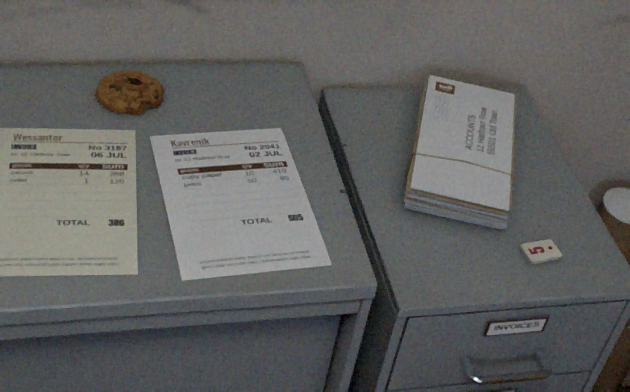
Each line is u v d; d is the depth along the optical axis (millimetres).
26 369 994
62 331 920
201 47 1201
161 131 1092
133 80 1130
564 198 1167
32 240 943
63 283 912
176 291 924
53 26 1138
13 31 1131
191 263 951
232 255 966
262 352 1057
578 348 1121
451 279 1042
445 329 1042
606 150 1478
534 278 1061
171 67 1181
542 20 1287
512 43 1302
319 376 1108
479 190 1105
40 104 1096
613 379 1697
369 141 1195
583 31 1314
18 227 953
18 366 988
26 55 1156
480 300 1026
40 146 1043
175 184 1029
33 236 947
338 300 969
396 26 1243
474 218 1101
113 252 947
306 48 1236
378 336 1071
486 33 1281
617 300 1078
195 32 1185
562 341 1105
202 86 1162
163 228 982
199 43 1197
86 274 923
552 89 1372
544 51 1323
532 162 1210
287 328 1039
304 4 1192
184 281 935
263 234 993
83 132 1071
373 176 1148
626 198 1474
